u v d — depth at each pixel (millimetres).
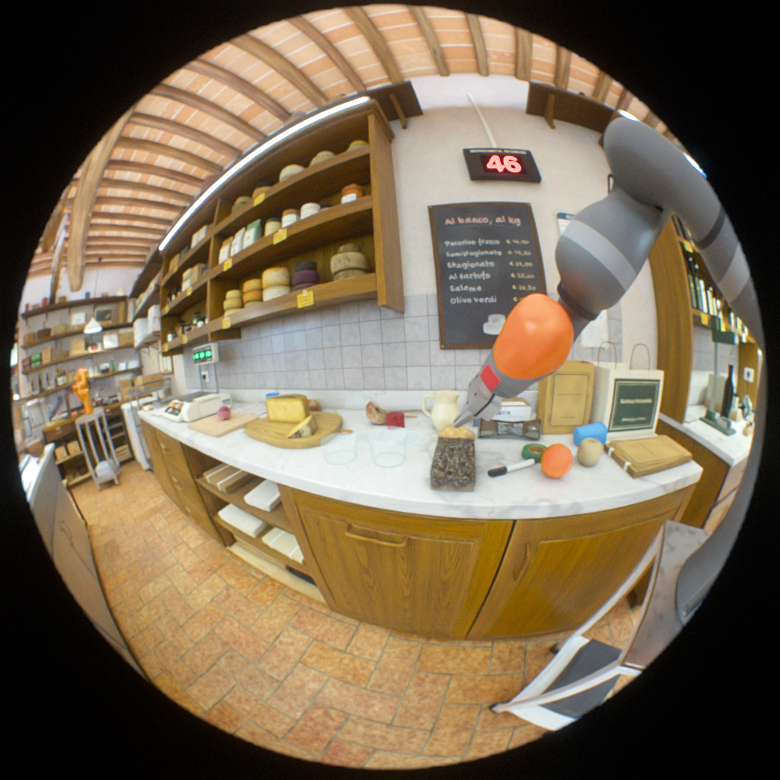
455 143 676
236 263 905
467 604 449
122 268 1661
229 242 970
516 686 225
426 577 465
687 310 309
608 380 480
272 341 1196
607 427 495
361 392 1060
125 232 1046
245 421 899
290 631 596
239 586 790
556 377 581
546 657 310
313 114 582
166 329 1418
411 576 480
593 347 706
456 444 537
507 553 383
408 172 791
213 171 1067
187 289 1095
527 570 375
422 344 944
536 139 523
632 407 451
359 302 993
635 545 261
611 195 153
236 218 862
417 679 384
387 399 1026
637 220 127
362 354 1037
